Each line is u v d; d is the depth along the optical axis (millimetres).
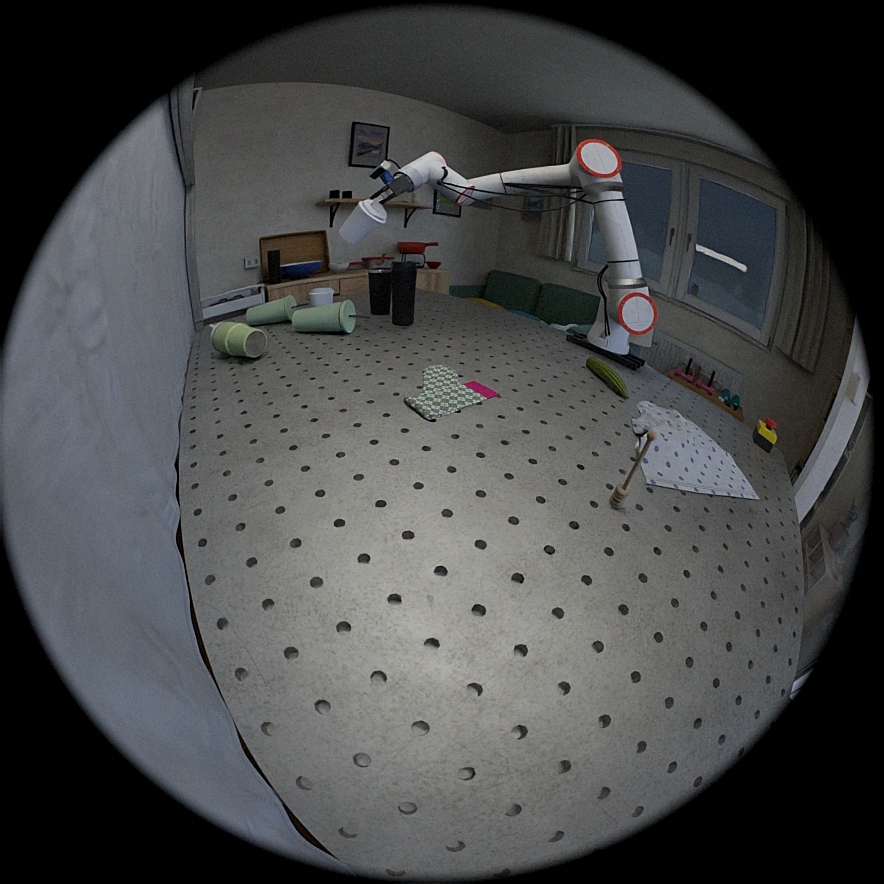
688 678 146
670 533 294
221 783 51
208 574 224
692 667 154
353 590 239
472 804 93
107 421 151
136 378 232
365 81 937
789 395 1017
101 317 132
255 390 524
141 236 227
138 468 199
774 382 1111
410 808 95
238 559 245
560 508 331
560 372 677
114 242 135
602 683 167
